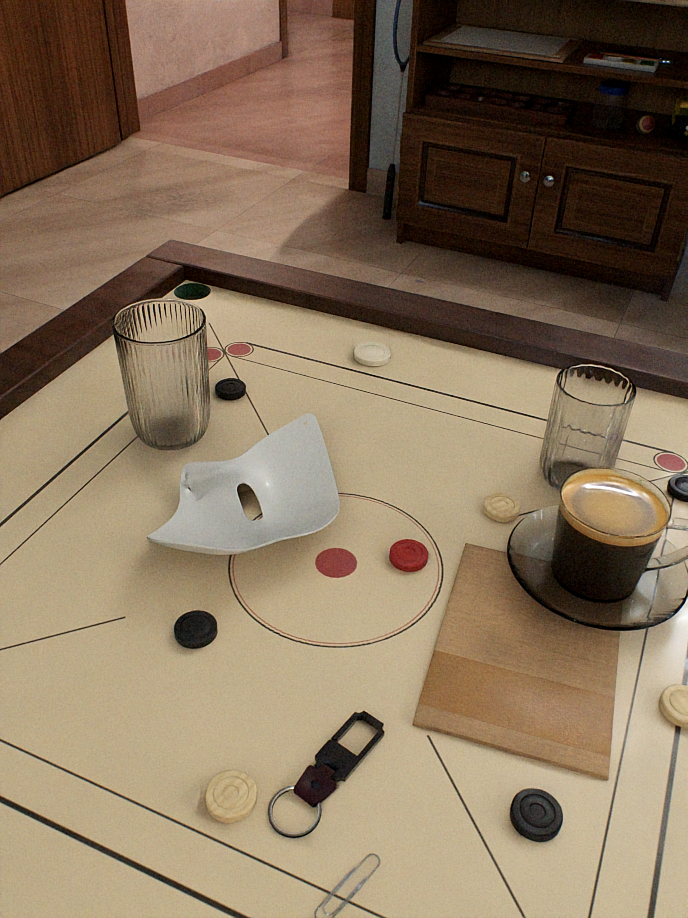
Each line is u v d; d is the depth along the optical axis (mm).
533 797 512
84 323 923
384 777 529
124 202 2688
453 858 490
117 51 3011
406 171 2343
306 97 3665
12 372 843
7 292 2195
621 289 2304
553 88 2365
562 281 2332
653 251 2176
